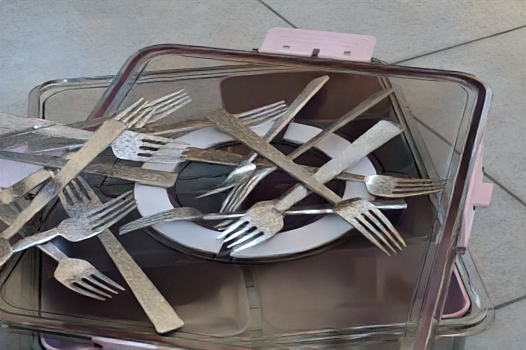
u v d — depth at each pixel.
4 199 0.927
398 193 0.915
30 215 0.888
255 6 1.340
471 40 1.270
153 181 0.940
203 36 1.290
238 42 1.278
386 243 0.873
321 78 1.037
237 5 1.343
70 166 0.919
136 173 0.947
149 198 0.931
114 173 0.945
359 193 0.929
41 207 0.893
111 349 0.807
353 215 0.881
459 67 1.228
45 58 1.261
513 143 1.120
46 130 0.967
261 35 1.289
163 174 0.947
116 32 1.301
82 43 1.284
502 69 1.223
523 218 1.032
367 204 0.890
